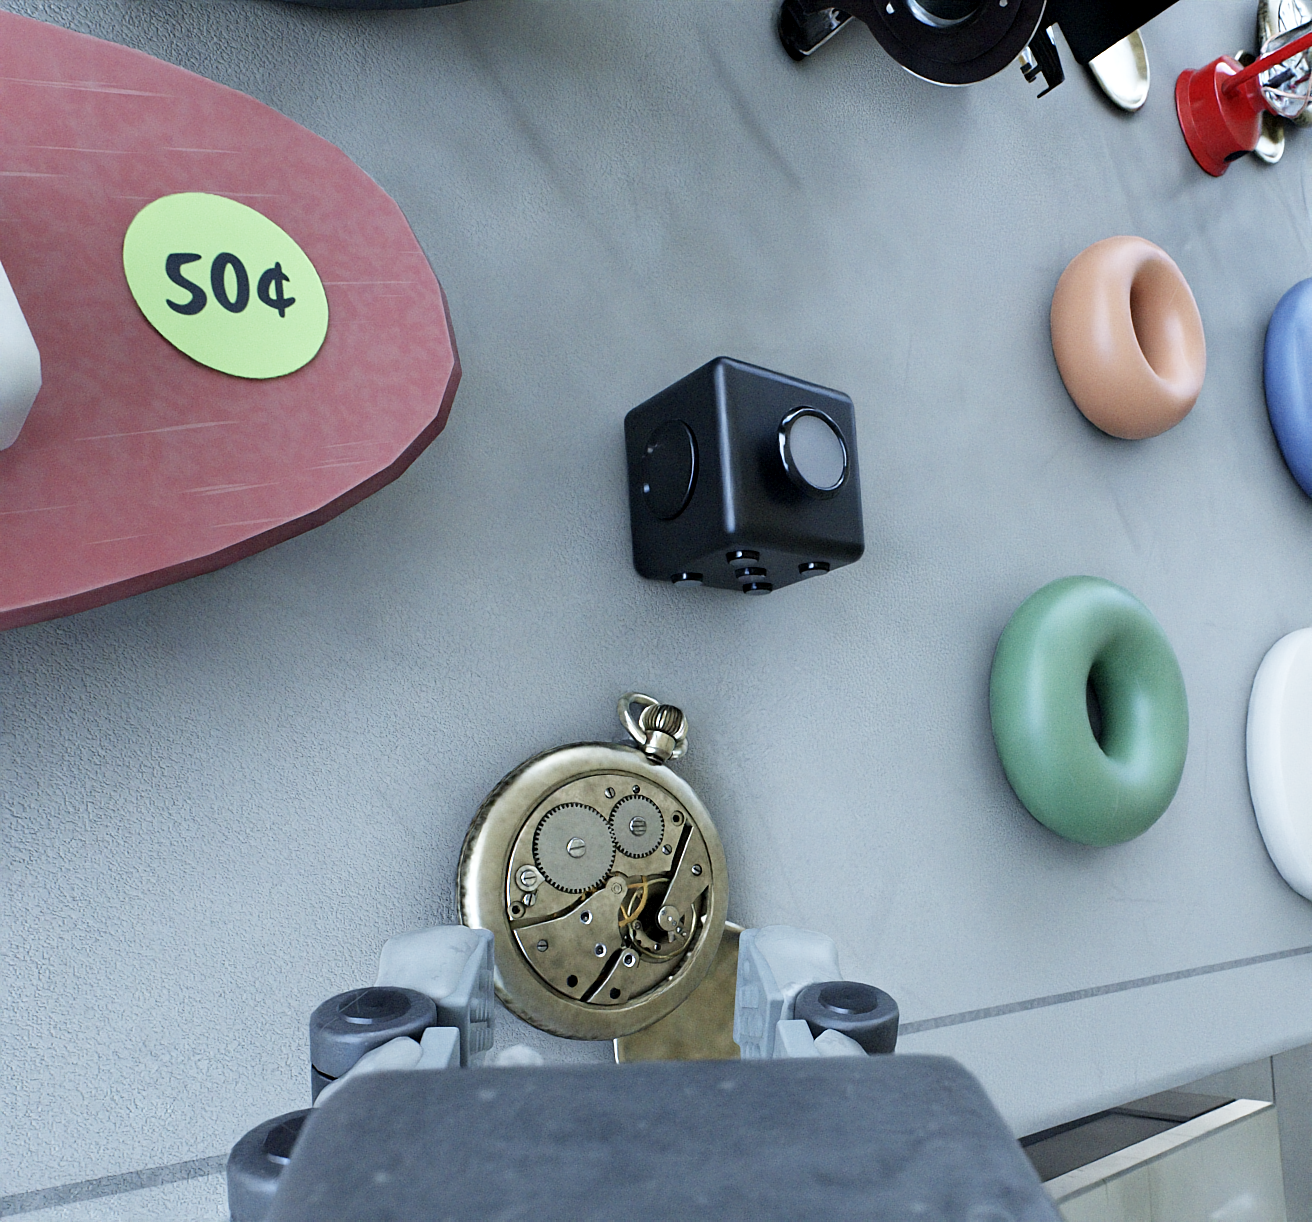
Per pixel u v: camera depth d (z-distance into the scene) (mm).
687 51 233
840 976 148
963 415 286
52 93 123
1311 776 376
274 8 175
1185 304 324
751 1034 147
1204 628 362
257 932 163
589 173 213
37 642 148
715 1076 52
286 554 170
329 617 174
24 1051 143
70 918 148
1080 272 304
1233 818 365
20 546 118
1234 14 416
